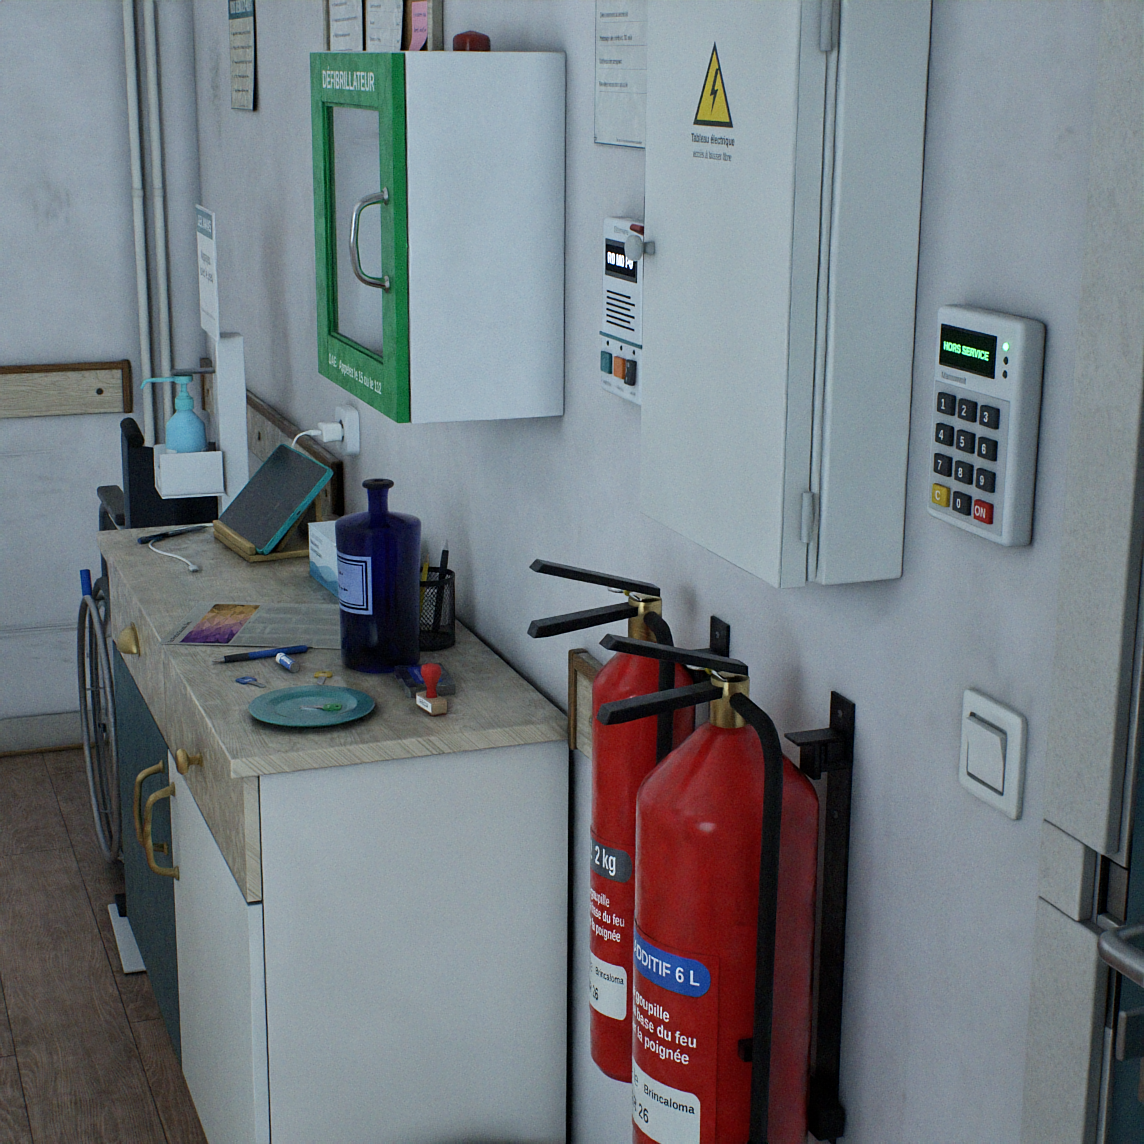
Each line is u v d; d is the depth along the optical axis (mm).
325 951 2350
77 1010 3442
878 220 1536
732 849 1646
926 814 1619
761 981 1648
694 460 1719
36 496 4578
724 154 1611
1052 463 1409
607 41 2126
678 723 1927
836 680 1750
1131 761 1350
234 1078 2491
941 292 1531
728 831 1643
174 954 2929
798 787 1685
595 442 2267
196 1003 2755
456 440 2786
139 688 3064
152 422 4593
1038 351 1401
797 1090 1738
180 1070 3241
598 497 2273
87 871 4027
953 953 1597
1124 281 1291
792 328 1534
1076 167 1354
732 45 1581
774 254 1540
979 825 1543
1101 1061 1411
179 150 4504
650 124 1750
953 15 1484
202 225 3463
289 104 3601
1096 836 1372
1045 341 1405
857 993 1762
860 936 1747
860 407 1570
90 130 4426
